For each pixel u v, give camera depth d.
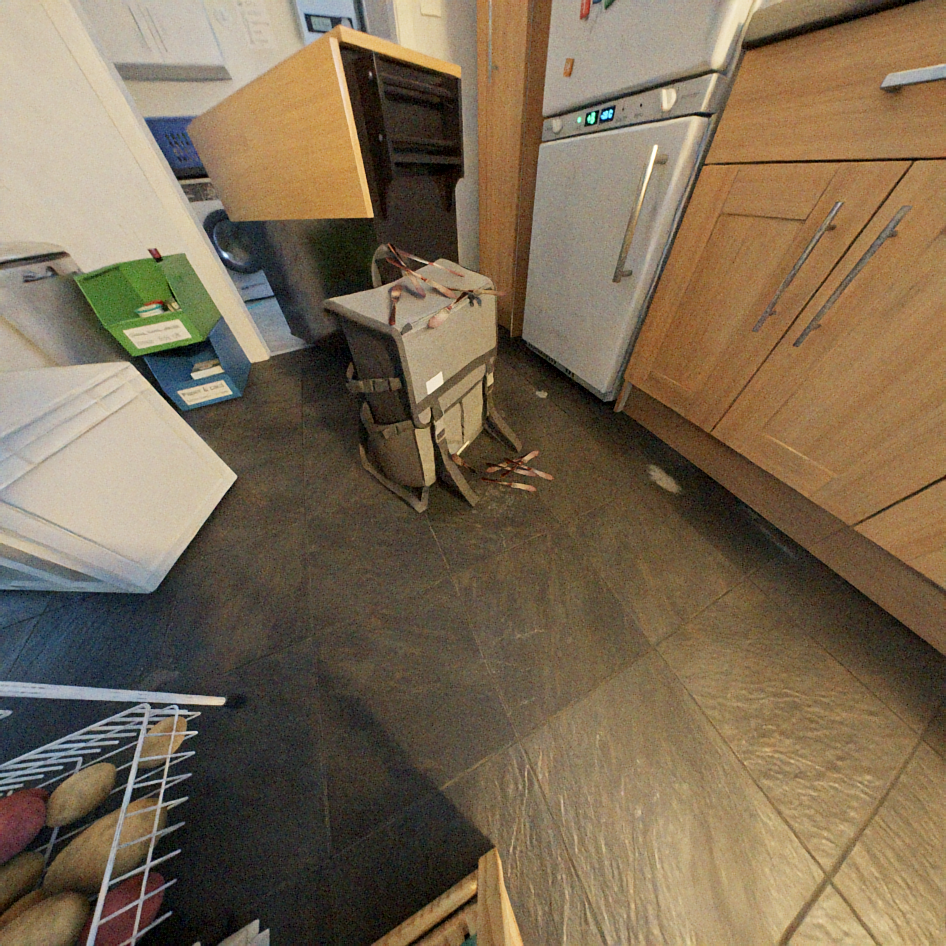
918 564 0.475
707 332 0.689
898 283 0.406
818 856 0.353
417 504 0.776
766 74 0.445
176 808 0.404
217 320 1.241
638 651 0.542
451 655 0.551
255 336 1.448
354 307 0.517
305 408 1.175
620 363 0.960
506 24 0.876
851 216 0.423
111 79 0.797
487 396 0.871
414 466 0.751
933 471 0.430
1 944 0.233
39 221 0.911
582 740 0.455
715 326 0.668
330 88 0.562
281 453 0.982
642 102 0.598
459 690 0.511
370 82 0.567
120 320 0.988
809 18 0.377
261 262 1.312
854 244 0.430
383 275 0.864
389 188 0.715
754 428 0.659
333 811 0.404
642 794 0.407
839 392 0.508
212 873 0.361
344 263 0.942
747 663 0.516
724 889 0.341
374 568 0.683
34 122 0.786
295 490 0.861
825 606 0.578
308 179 0.763
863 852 0.352
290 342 1.700
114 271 1.025
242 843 0.381
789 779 0.406
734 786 0.406
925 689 0.470
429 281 0.589
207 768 0.436
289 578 0.667
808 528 0.652
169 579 0.667
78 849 0.292
